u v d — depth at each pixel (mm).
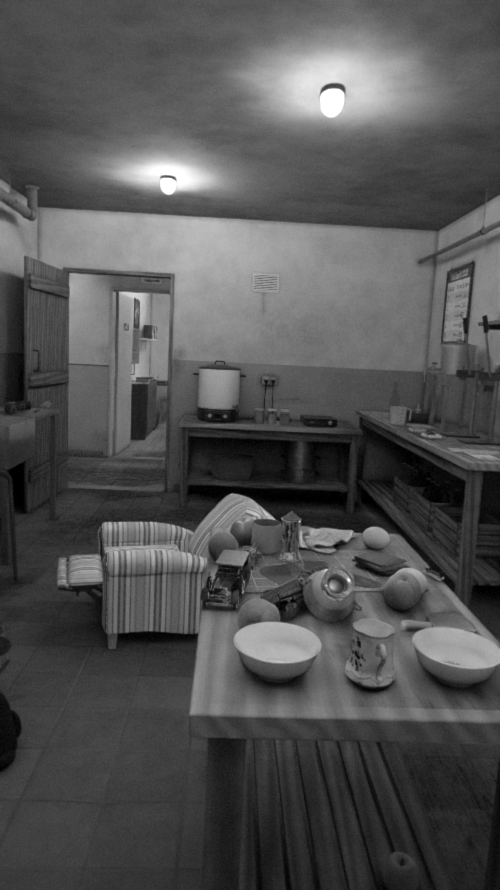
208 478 5488
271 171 4050
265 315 5664
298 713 939
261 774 1658
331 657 1120
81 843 1674
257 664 991
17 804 1803
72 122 3338
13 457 3713
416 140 3350
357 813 1537
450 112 2954
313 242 5590
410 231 5608
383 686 1009
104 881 1558
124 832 1719
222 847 978
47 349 5085
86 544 4189
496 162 3647
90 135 3531
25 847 1651
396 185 4229
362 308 5689
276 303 5653
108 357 7336
